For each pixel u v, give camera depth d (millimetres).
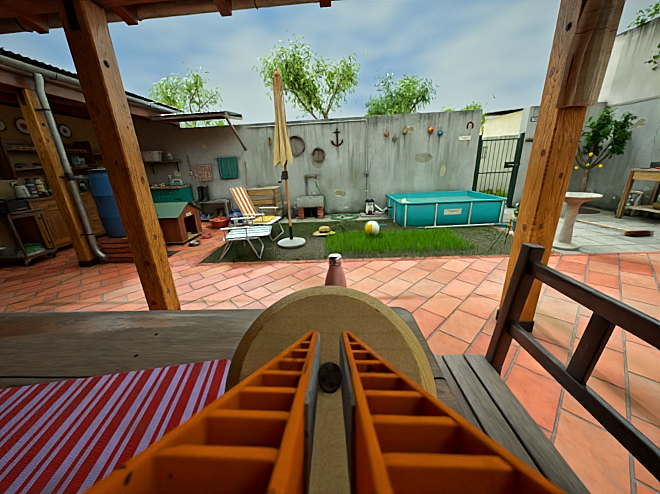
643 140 4439
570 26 1231
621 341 1614
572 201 2981
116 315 768
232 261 3304
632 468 975
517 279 831
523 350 1585
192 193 5994
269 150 5612
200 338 644
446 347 1645
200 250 3860
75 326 722
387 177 5673
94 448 394
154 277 1752
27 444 405
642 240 3319
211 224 5619
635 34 4495
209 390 488
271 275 2857
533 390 1316
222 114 4559
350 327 132
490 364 938
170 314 758
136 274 3081
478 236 3833
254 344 129
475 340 1695
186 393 484
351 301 140
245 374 122
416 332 624
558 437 1093
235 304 2294
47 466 373
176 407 456
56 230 4078
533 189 1499
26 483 353
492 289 2317
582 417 1169
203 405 457
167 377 523
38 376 548
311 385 59
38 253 3639
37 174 4184
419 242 3532
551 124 1360
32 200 3746
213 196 6007
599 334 589
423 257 3127
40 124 2869
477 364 940
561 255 2980
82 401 478
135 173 1576
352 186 5774
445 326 1848
